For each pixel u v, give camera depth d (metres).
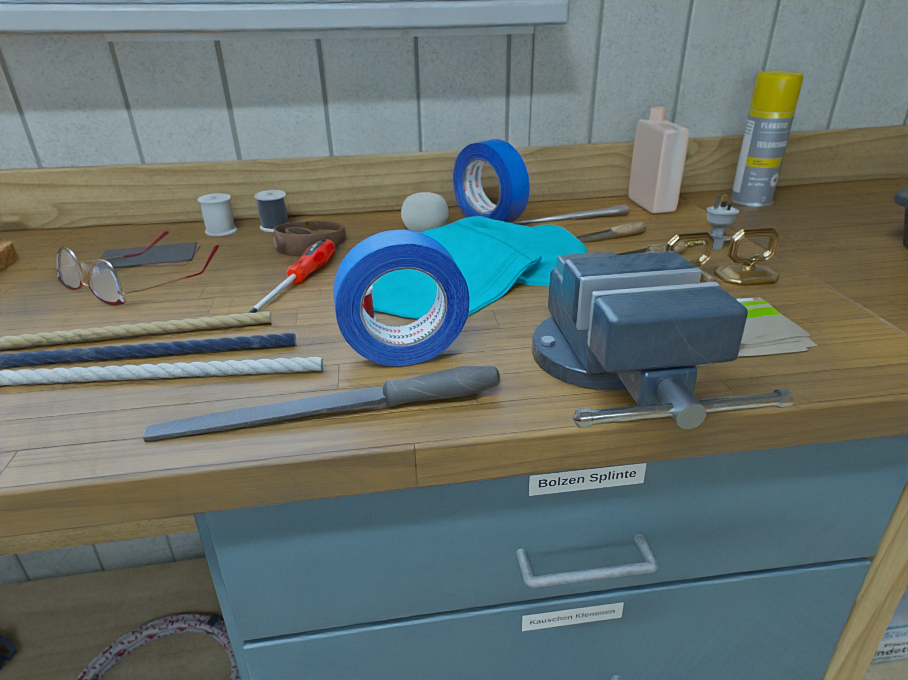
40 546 0.568
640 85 1.025
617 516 0.607
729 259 0.833
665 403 0.449
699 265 0.762
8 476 0.480
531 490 0.573
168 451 0.502
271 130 0.976
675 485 0.598
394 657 0.660
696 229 0.937
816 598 0.716
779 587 0.697
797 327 0.652
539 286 0.768
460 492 0.562
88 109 0.926
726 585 0.682
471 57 0.967
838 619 0.742
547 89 1.006
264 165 0.977
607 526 0.612
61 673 1.120
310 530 0.558
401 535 0.577
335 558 0.579
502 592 0.636
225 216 0.938
